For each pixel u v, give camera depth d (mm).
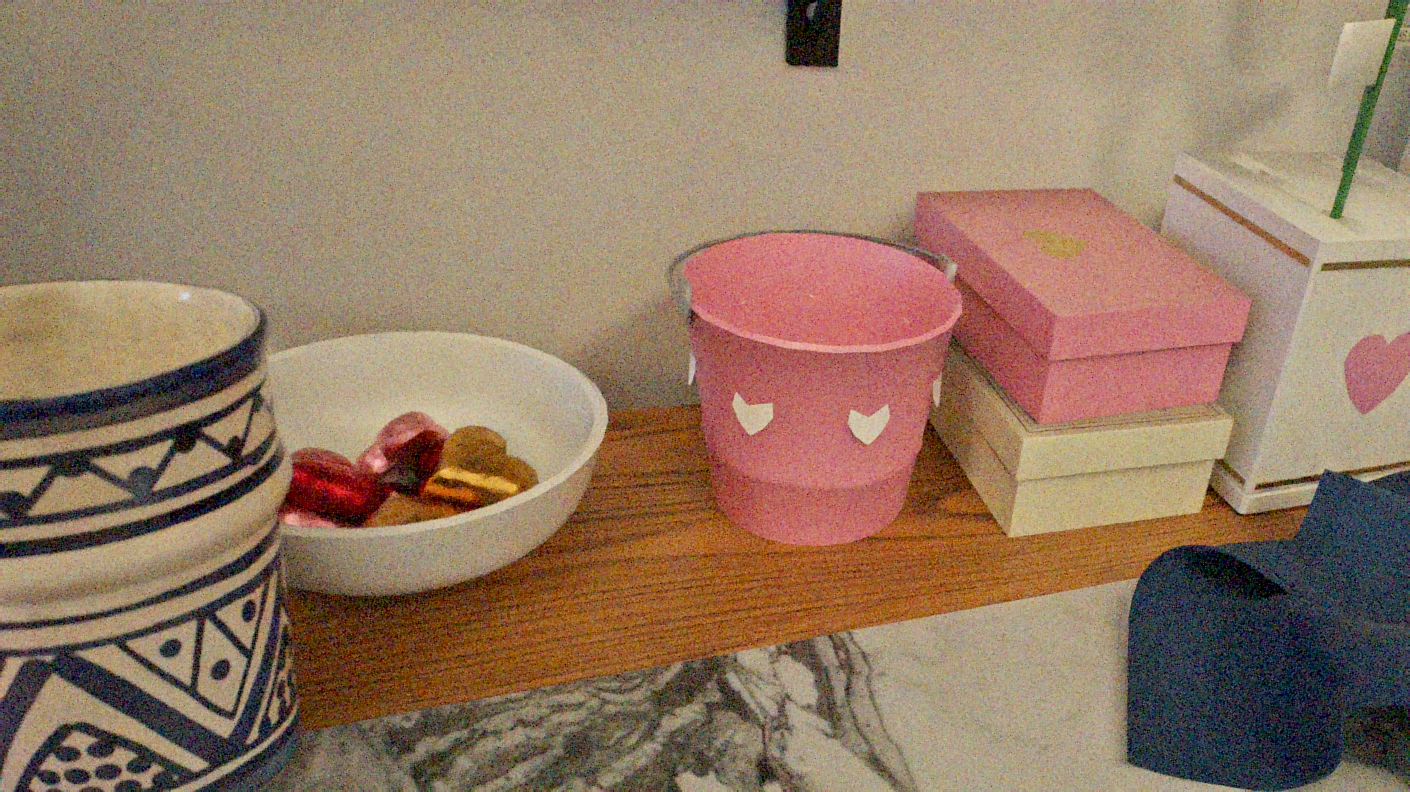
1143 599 389
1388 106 581
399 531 312
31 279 375
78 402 216
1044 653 374
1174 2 499
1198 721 354
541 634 352
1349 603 398
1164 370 430
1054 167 517
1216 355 438
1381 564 413
